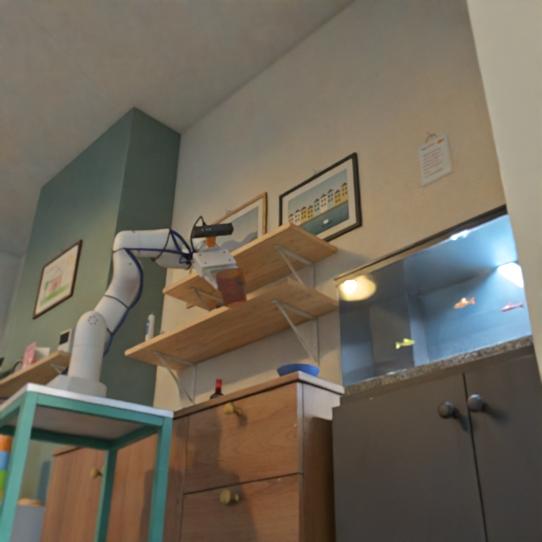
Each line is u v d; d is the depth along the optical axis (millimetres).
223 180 2932
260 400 1584
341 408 1463
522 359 1188
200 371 2550
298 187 2477
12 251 4543
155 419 1554
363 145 2307
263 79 2986
